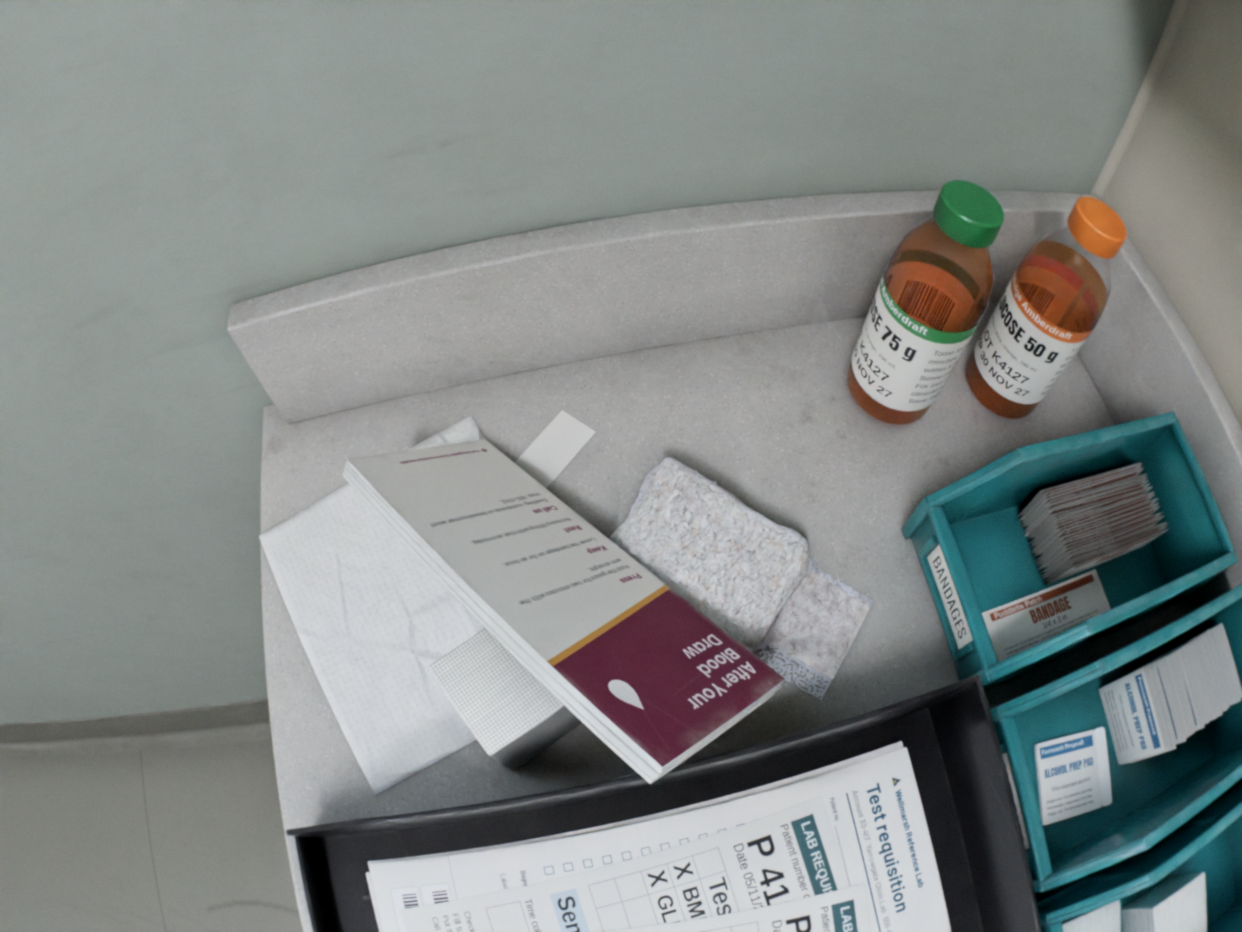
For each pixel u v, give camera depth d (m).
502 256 0.369
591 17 0.269
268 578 0.397
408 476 0.363
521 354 0.441
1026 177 0.397
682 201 0.383
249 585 0.684
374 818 0.280
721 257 0.400
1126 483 0.378
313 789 0.344
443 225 0.361
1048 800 0.326
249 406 0.447
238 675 0.930
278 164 0.295
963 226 0.302
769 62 0.305
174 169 0.274
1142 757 0.312
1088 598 0.379
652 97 0.316
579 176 0.353
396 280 0.364
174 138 0.259
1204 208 0.310
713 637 0.333
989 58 0.307
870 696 0.366
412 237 0.363
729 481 0.423
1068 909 0.263
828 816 0.333
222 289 0.353
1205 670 0.307
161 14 0.200
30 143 0.219
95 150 0.243
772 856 0.324
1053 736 0.345
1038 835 0.288
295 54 0.246
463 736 0.359
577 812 0.339
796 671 0.373
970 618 0.341
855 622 0.383
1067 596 0.380
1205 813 0.283
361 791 0.345
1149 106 0.324
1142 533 0.362
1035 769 0.337
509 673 0.309
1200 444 0.352
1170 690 0.304
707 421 0.441
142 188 0.275
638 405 0.446
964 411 0.444
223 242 0.325
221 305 0.363
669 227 0.378
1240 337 0.311
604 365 0.459
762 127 0.343
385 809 0.341
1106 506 0.370
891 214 0.389
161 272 0.326
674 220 0.380
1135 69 0.305
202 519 0.554
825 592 0.391
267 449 0.436
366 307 0.372
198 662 0.855
